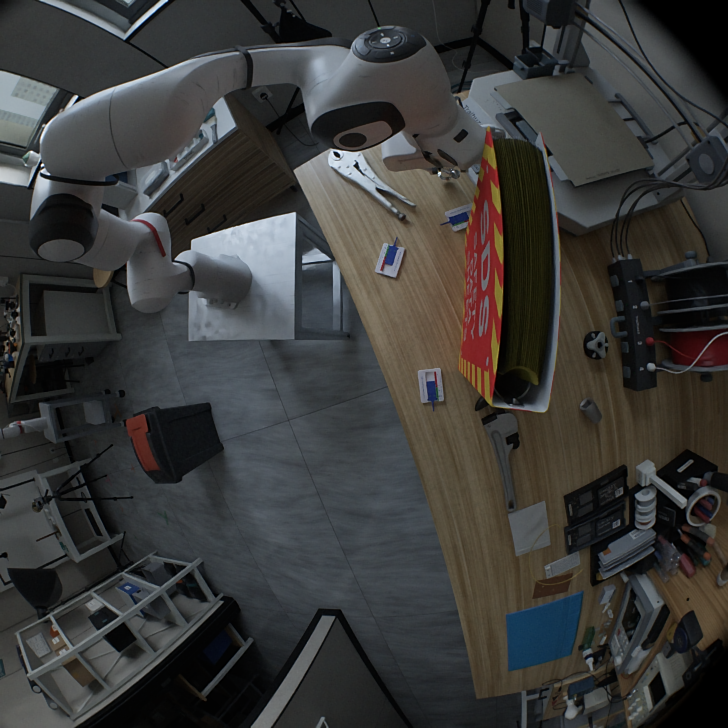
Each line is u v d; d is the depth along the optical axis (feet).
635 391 1.089
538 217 0.559
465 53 2.685
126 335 6.802
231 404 5.443
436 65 0.497
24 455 7.940
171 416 4.648
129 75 2.043
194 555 6.814
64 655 2.298
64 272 5.440
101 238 1.206
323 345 4.550
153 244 1.732
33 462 8.231
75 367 8.702
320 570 5.098
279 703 2.692
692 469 0.691
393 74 0.532
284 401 4.949
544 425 1.391
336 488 4.735
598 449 1.230
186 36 1.823
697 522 0.538
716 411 0.678
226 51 0.593
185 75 0.548
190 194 3.318
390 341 1.734
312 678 3.391
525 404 0.685
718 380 0.665
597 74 0.557
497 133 0.827
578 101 0.704
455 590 1.683
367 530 4.586
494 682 1.504
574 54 0.488
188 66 0.549
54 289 5.748
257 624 6.282
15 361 4.771
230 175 3.285
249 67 0.666
